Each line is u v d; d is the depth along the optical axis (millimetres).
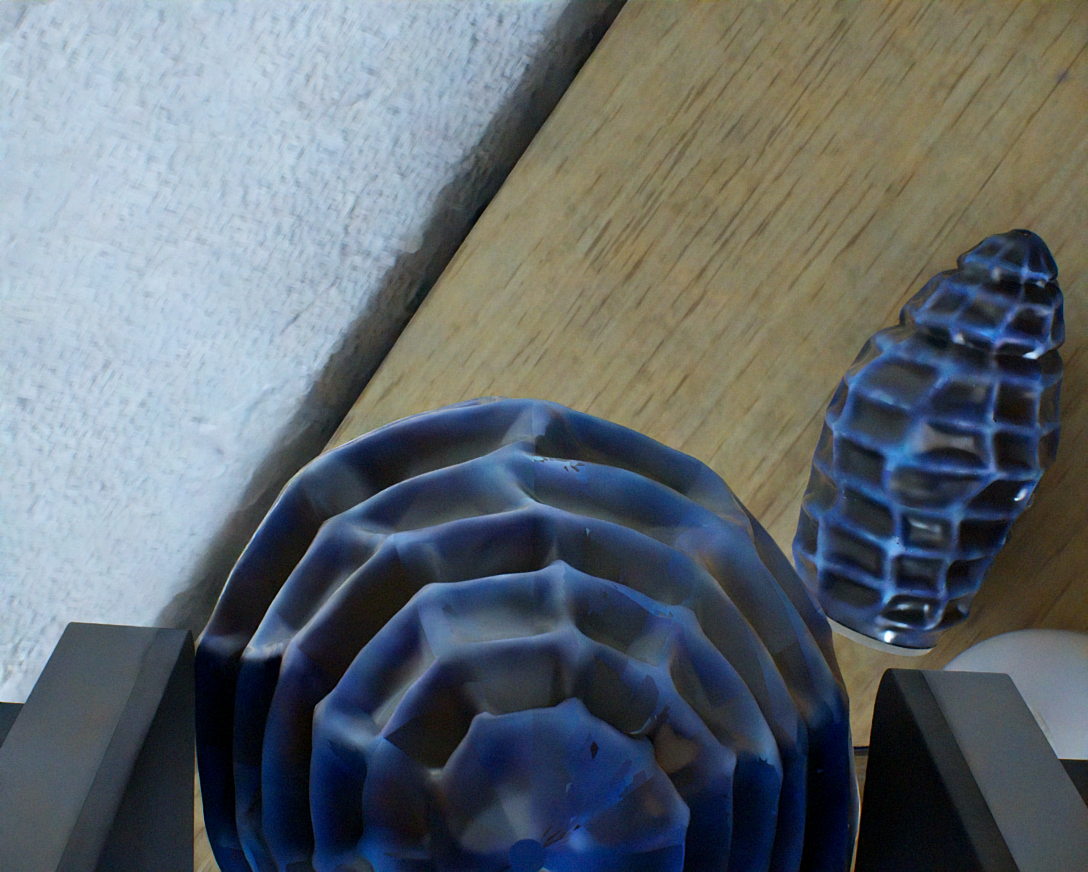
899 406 362
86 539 472
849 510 369
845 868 125
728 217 432
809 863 123
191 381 462
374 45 433
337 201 456
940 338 368
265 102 423
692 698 107
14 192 394
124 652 118
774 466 421
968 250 376
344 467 125
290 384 485
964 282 369
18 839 95
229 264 446
